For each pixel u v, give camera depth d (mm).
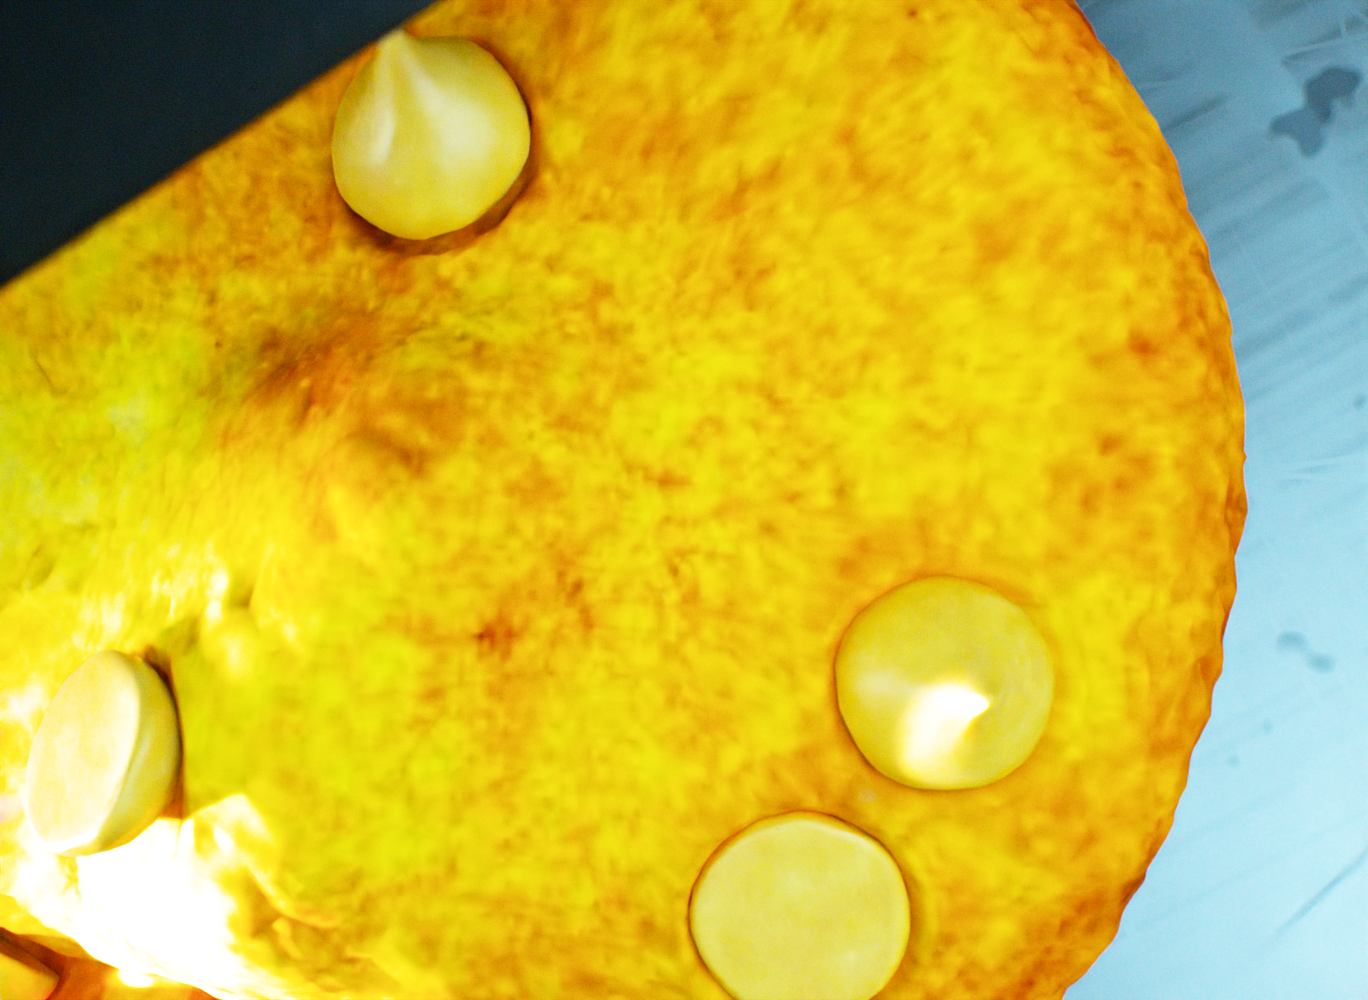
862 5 84
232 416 86
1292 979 118
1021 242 83
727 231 84
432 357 81
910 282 83
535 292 83
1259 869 118
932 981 84
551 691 82
